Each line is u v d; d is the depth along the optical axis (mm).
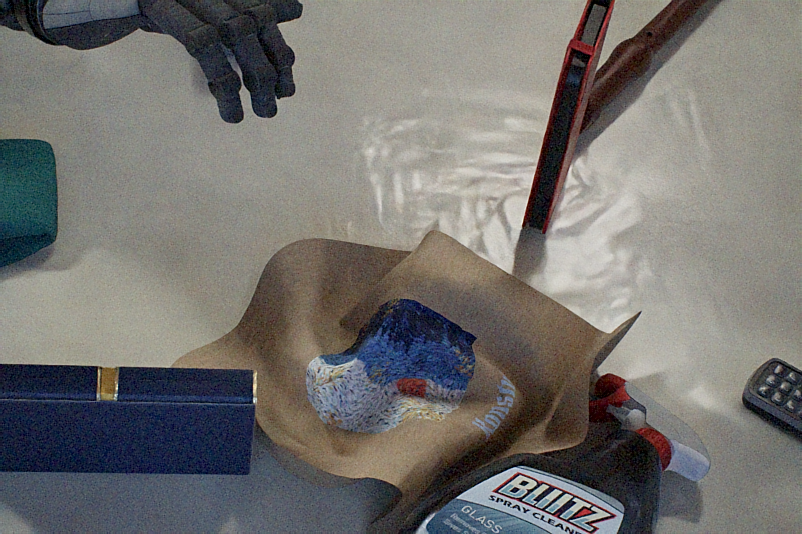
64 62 1396
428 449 1129
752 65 1476
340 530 1162
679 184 1385
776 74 1472
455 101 1415
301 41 1439
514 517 1062
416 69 1433
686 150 1408
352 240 1315
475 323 1212
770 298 1323
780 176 1401
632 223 1355
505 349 1218
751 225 1366
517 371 1220
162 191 1325
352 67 1427
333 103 1400
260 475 1181
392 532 1162
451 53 1449
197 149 1354
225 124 1373
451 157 1377
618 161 1393
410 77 1427
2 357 1218
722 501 1207
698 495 1208
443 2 1485
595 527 1080
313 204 1333
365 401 1182
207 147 1357
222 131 1369
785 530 1199
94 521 1147
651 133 1416
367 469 1119
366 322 1224
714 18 1507
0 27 1412
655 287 1318
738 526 1196
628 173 1386
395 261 1284
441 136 1390
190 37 1052
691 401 1254
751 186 1391
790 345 1297
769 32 1503
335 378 1171
